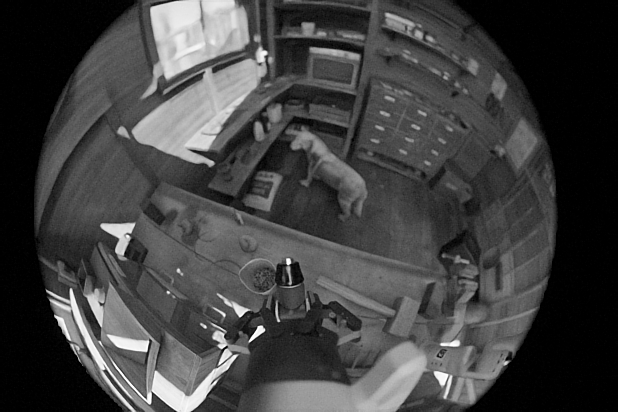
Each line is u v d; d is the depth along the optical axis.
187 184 0.918
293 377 0.057
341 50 0.878
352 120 1.365
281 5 0.567
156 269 0.442
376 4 0.359
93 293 0.128
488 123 0.756
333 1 0.489
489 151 1.011
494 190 1.019
